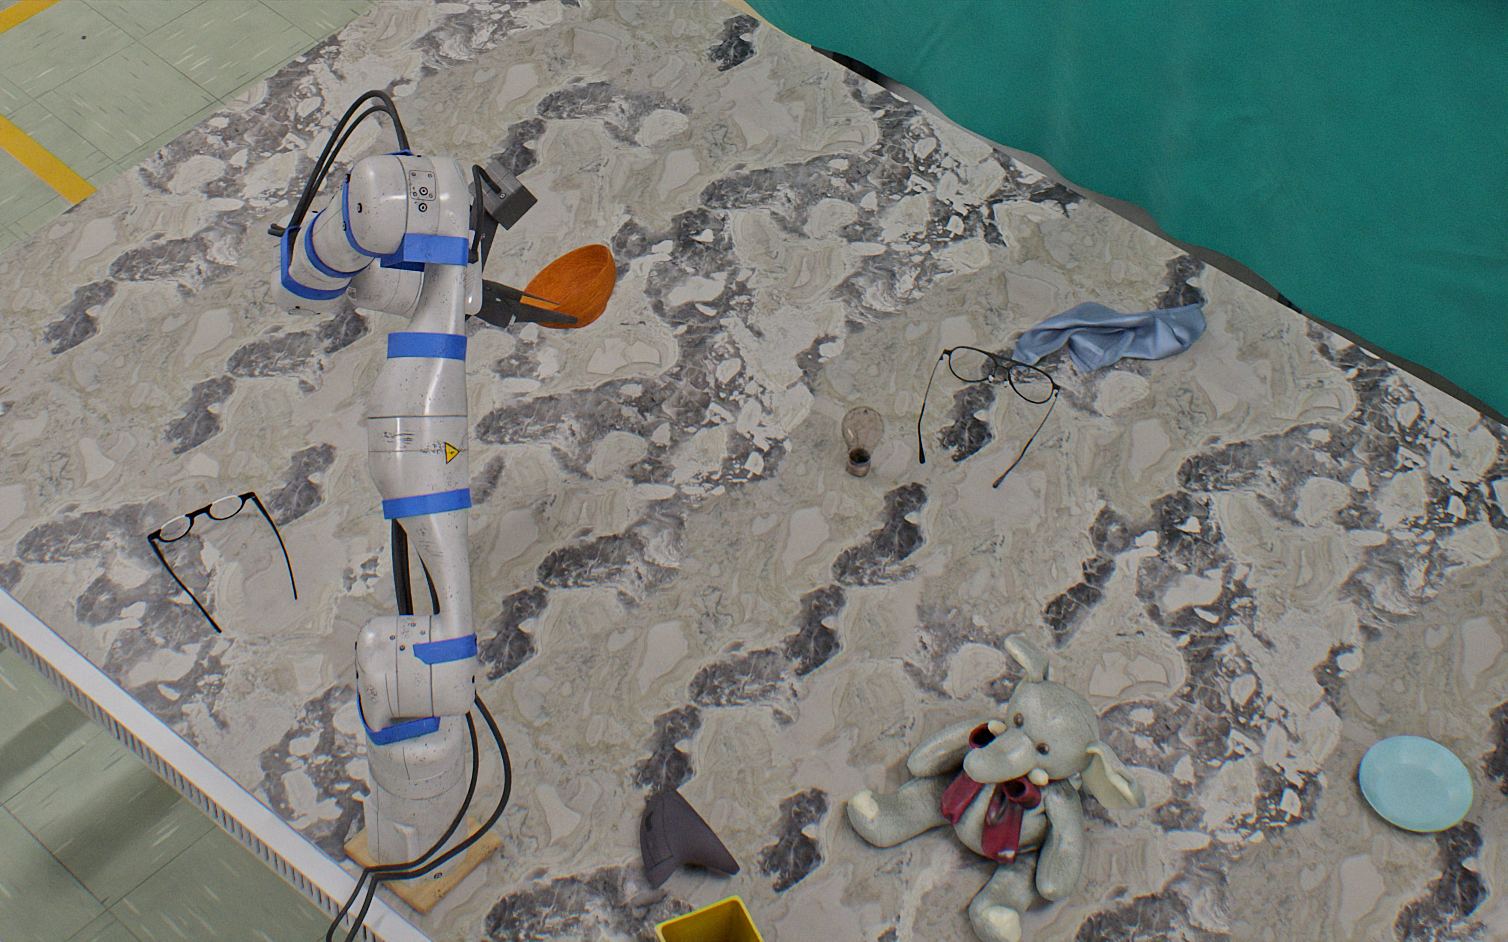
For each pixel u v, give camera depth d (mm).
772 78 3503
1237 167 3173
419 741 2425
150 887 3419
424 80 3488
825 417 3043
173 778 2684
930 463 2992
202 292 3180
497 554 2881
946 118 4534
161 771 2694
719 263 3235
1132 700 2741
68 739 3596
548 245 3254
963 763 2479
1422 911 2543
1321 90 3009
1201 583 2862
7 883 3416
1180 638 2804
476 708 2722
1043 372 3034
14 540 2879
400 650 2359
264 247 3242
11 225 4379
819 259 3243
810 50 3549
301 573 2854
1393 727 2714
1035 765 2502
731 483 2965
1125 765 2678
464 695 2366
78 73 4680
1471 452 3011
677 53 3539
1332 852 2596
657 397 3063
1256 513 2939
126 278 3195
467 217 2441
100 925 3372
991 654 2786
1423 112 2934
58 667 2752
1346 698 2743
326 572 2856
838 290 3202
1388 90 2948
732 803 2638
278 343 3118
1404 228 3031
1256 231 3202
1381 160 3005
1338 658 2784
